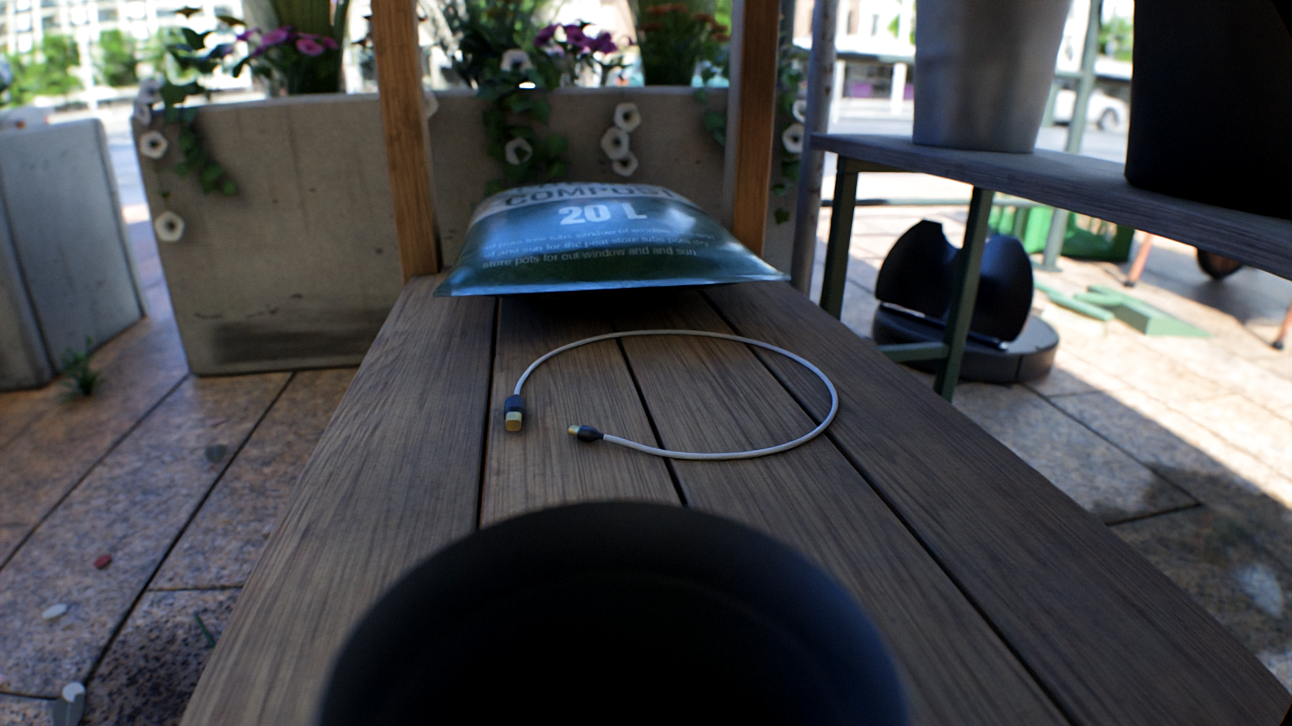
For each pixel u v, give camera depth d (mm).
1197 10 343
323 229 1052
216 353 1105
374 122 999
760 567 176
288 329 1111
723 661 186
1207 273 1760
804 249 1067
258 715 236
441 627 170
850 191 814
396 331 634
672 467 411
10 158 977
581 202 715
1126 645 262
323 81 1112
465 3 1099
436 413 473
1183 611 276
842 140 781
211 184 966
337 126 991
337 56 1111
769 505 368
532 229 650
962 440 434
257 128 970
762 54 787
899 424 455
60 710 472
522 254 607
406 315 679
